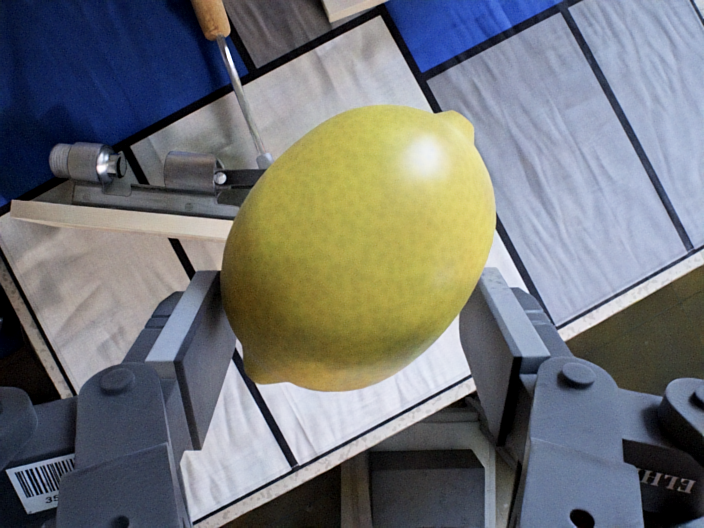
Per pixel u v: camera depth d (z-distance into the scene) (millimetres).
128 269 414
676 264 421
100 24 414
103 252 413
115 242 414
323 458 416
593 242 420
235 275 94
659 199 421
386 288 85
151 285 414
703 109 422
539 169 420
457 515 947
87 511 50
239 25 416
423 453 1027
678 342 1210
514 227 419
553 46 420
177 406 85
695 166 422
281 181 92
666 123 422
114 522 50
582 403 71
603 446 64
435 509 946
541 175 420
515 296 109
